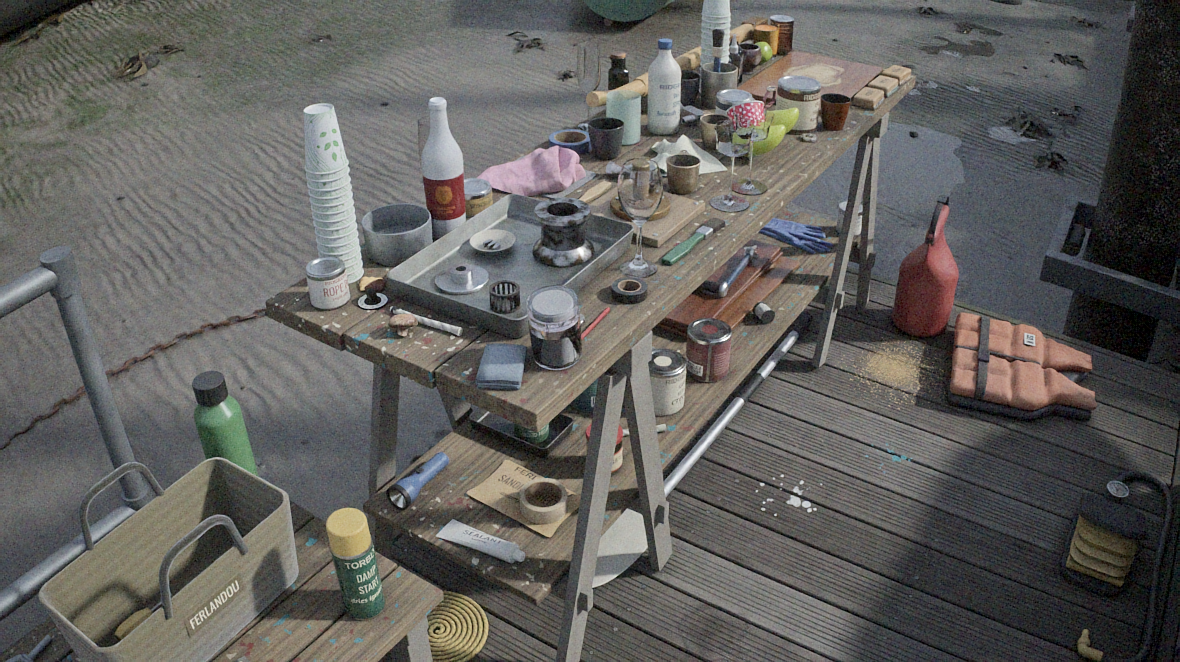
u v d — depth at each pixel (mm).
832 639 2014
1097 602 2022
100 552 1360
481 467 2135
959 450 2525
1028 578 2112
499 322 1593
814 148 2269
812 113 2318
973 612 2052
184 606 1291
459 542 1928
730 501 2403
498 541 1898
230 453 1584
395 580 1526
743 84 2630
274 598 1483
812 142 2302
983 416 2644
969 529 2268
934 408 2688
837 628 2039
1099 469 2418
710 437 2575
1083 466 2434
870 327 3056
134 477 1578
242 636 1423
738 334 2554
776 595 2133
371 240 1805
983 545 2218
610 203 1953
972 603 2066
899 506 2355
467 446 2197
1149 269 3432
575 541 1806
